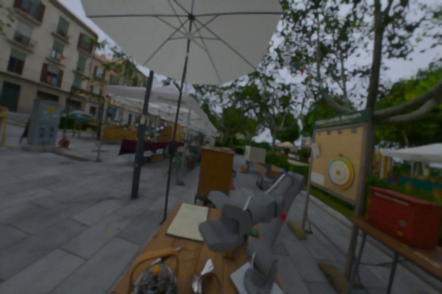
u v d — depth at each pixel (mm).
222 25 1205
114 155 4164
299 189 501
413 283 1127
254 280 374
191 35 1247
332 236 1869
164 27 1283
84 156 3336
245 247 575
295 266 1270
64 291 700
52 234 1030
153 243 496
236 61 1617
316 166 1828
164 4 1041
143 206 1855
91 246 1042
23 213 1133
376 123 3634
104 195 1854
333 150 1545
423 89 8963
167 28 1308
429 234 635
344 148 1384
